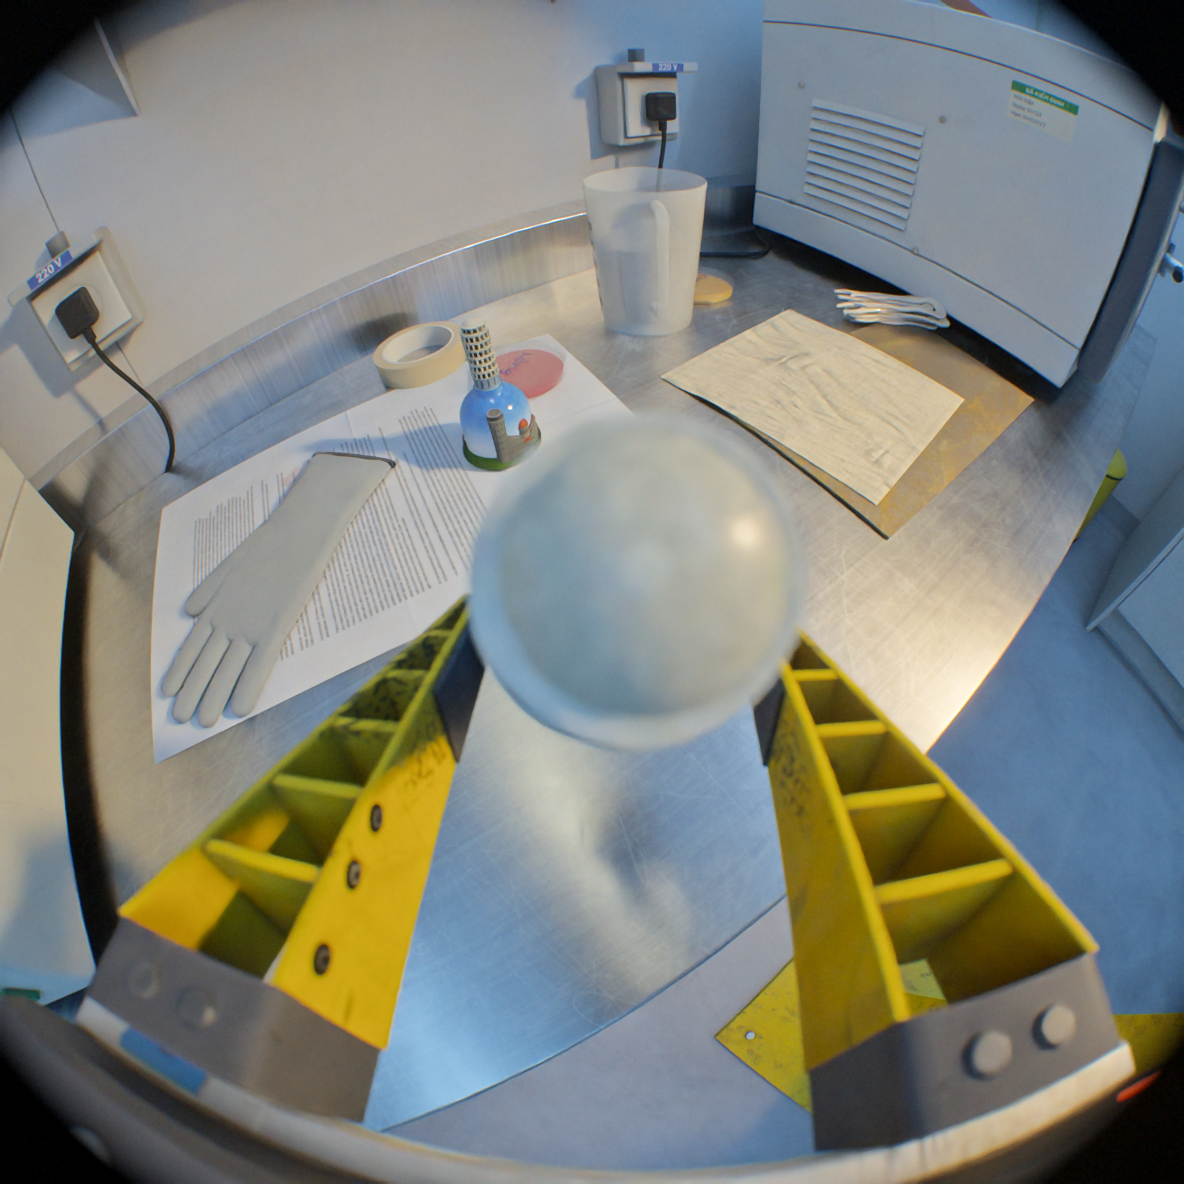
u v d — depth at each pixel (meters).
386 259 0.518
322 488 0.387
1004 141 0.293
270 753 0.278
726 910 0.219
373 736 0.073
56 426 0.375
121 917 0.209
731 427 0.409
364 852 0.056
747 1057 0.750
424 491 0.390
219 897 0.052
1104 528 1.416
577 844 0.244
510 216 0.562
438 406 0.453
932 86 0.310
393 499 0.389
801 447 0.385
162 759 0.274
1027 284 0.379
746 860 0.232
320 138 0.369
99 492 0.414
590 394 0.444
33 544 0.311
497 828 0.251
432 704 0.082
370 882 0.056
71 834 0.238
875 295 0.504
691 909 0.221
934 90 0.312
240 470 0.436
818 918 0.053
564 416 0.428
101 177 0.250
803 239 0.606
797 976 0.056
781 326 0.502
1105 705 1.056
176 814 0.253
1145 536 1.089
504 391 0.365
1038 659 1.176
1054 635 1.209
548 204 0.575
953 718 0.259
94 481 0.403
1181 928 0.608
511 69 0.409
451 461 0.407
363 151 0.406
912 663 0.282
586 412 0.429
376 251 0.503
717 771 0.260
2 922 0.122
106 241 0.282
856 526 0.343
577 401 0.439
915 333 0.495
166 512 0.417
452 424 0.435
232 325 0.458
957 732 1.102
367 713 0.081
